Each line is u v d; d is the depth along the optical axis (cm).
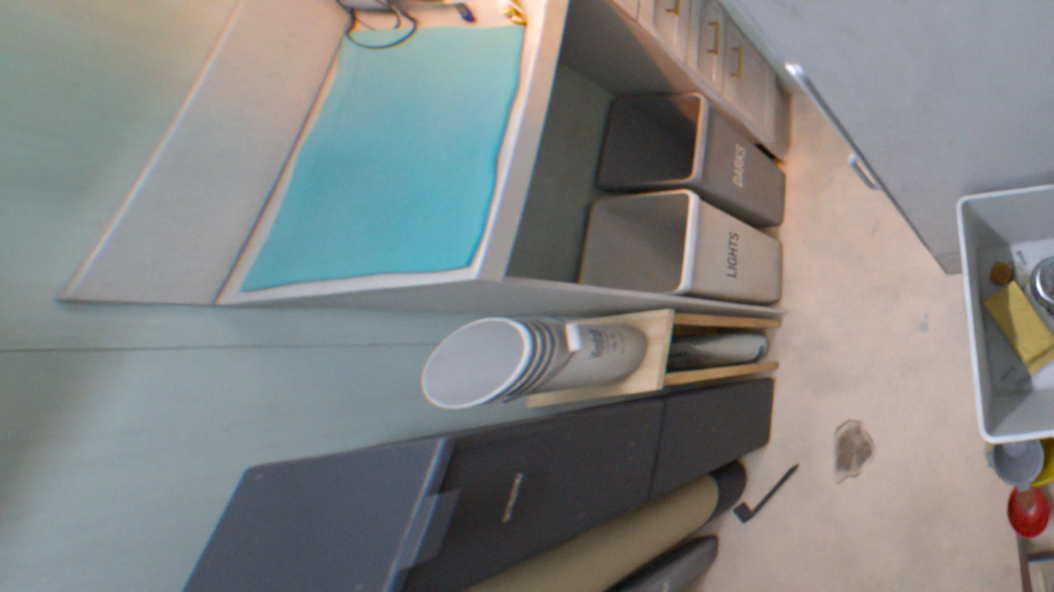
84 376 57.5
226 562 59.9
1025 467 112.3
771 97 162.3
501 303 82.8
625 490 87.9
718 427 114.9
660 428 97.4
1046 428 56.8
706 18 130.7
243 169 67.8
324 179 69.8
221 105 67.3
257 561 59.7
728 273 124.1
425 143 71.4
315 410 71.2
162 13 65.5
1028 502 128.9
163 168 62.7
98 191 59.6
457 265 64.4
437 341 84.0
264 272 65.1
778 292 152.4
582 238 111.5
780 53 35.3
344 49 77.4
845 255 158.8
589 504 81.1
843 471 134.6
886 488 132.4
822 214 164.9
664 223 131.3
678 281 134.9
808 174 171.1
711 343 120.3
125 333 59.7
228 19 69.6
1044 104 47.0
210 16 68.7
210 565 59.9
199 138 65.3
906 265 156.3
